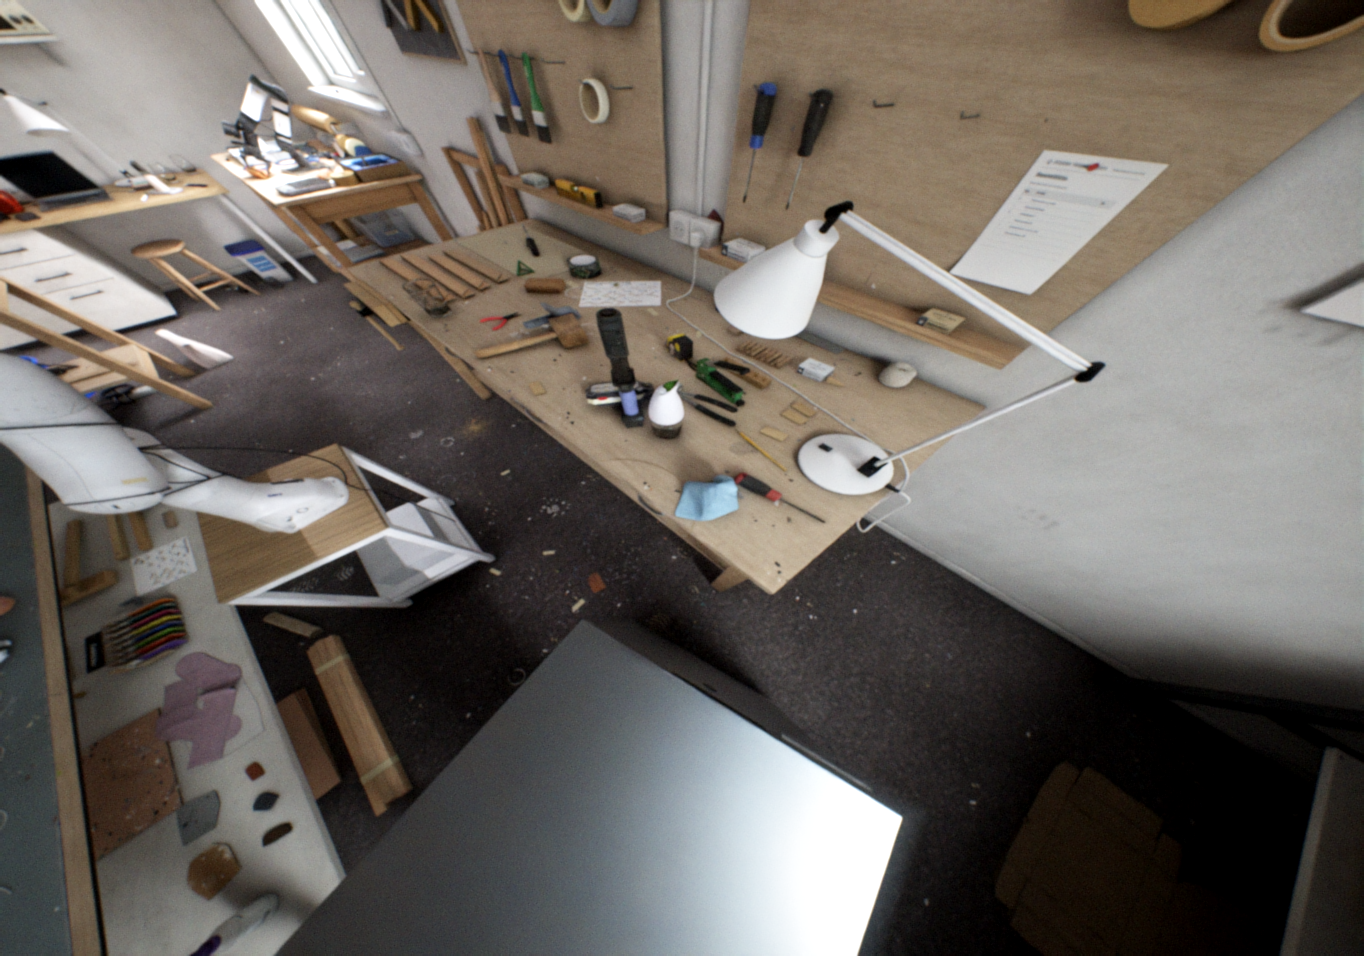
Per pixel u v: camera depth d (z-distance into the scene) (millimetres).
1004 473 985
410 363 2306
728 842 505
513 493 1716
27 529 804
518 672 1274
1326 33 332
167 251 2381
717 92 763
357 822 1051
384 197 2025
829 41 580
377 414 2038
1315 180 423
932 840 1017
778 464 767
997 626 1347
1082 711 1190
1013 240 610
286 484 918
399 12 1163
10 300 2228
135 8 2022
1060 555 1064
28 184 2092
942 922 929
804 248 456
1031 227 584
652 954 448
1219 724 1131
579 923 463
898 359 942
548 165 1239
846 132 650
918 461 776
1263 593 782
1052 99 483
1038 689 1227
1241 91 400
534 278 1203
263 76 2419
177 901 708
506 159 1415
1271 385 559
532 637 1341
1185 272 534
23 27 1793
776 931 457
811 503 717
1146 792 1072
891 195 674
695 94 794
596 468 1547
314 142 2433
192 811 782
